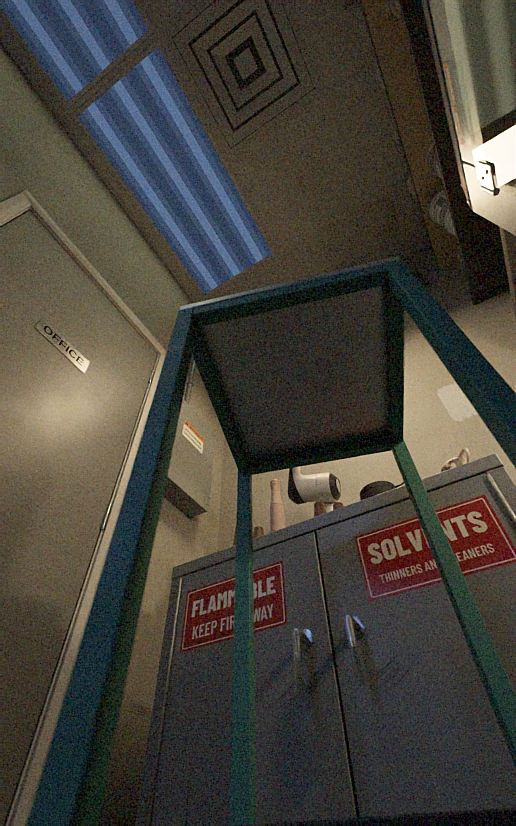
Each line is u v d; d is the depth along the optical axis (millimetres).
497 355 1662
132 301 1982
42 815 208
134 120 2094
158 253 2533
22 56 1921
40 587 975
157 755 820
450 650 689
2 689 817
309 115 2103
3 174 1497
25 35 1875
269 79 1997
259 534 1183
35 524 1032
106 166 2222
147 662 1164
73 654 964
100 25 1861
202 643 947
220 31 1884
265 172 2266
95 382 1478
